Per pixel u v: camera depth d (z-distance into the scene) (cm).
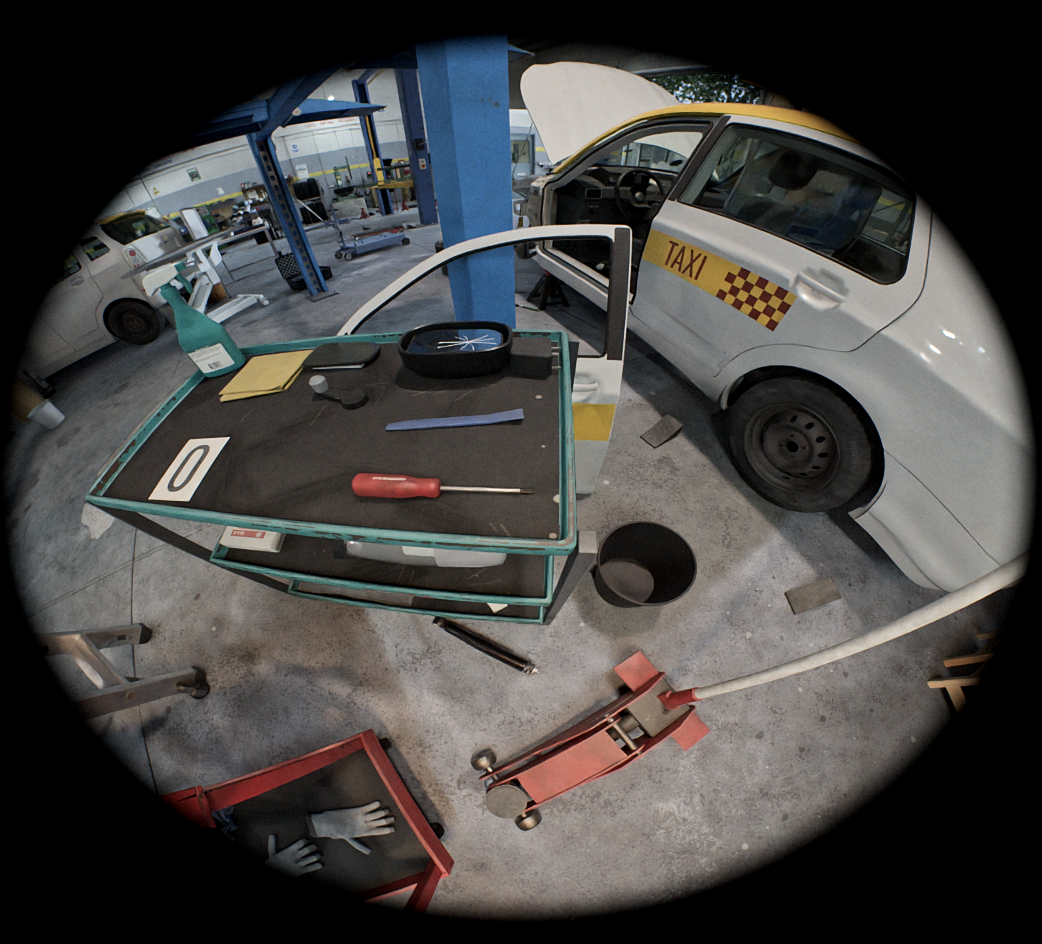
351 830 50.9
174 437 47.6
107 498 36.6
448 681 93.0
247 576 77.5
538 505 37.7
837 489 95.1
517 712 86.9
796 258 74.5
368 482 36.8
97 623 94.4
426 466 41.5
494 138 60.0
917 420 62.4
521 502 38.0
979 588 26.0
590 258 215.0
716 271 99.6
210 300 332.8
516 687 91.8
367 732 67.3
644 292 140.4
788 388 100.1
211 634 98.0
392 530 33.8
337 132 632.5
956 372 50.2
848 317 68.2
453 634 99.5
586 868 55.7
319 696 87.9
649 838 60.2
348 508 37.8
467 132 55.8
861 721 72.4
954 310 46.5
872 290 60.8
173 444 46.4
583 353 202.6
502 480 39.9
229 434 47.1
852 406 83.0
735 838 56.6
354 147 691.1
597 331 221.6
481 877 54.5
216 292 328.7
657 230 112.1
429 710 87.1
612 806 67.5
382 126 671.1
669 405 170.6
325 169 709.9
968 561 58.4
